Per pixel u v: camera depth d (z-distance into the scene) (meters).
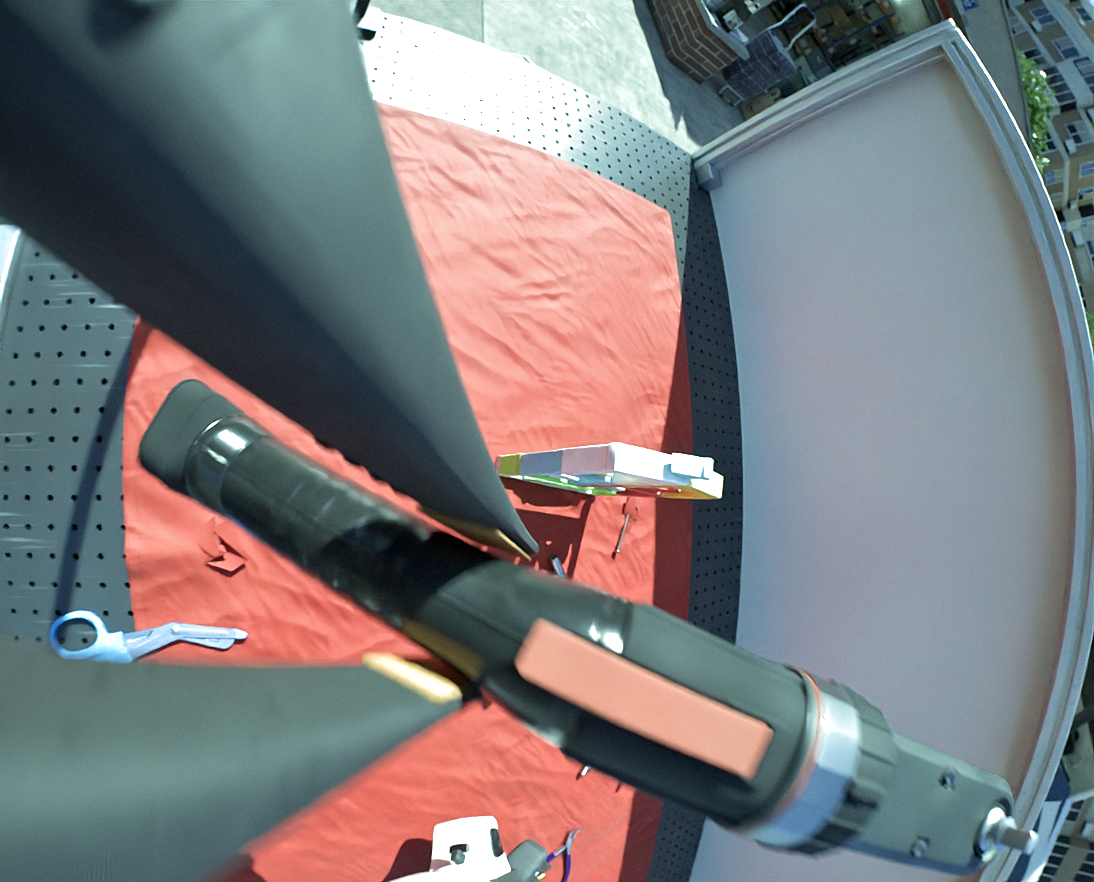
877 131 0.380
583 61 1.591
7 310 0.246
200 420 0.091
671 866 0.653
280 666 0.056
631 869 0.595
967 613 0.347
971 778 0.052
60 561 0.280
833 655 0.525
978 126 0.238
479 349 0.465
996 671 0.296
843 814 0.051
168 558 0.323
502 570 0.082
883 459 0.471
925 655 0.394
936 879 0.276
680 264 0.634
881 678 0.449
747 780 0.057
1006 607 0.298
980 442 0.340
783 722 0.060
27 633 0.259
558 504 0.510
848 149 0.434
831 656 0.528
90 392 0.294
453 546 0.085
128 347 0.309
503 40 1.380
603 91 1.636
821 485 0.563
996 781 0.050
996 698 0.288
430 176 0.438
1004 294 0.282
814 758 0.055
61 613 0.278
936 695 0.368
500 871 0.320
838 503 0.537
